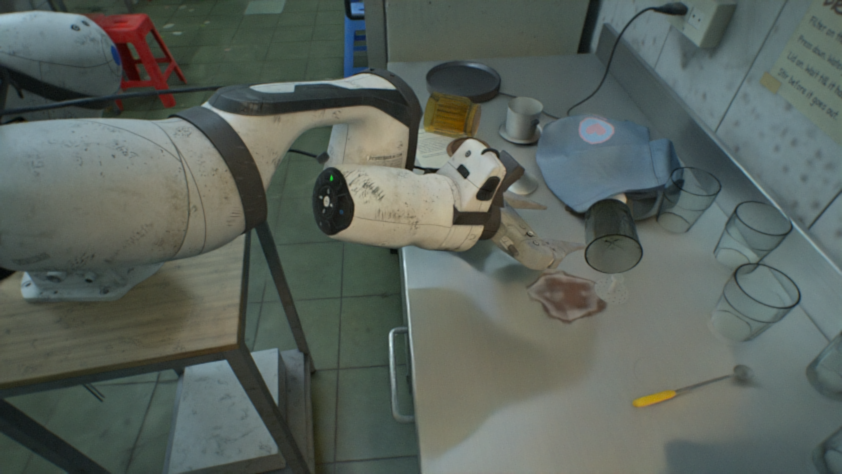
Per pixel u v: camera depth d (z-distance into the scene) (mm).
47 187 265
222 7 3917
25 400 1479
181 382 1353
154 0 4059
